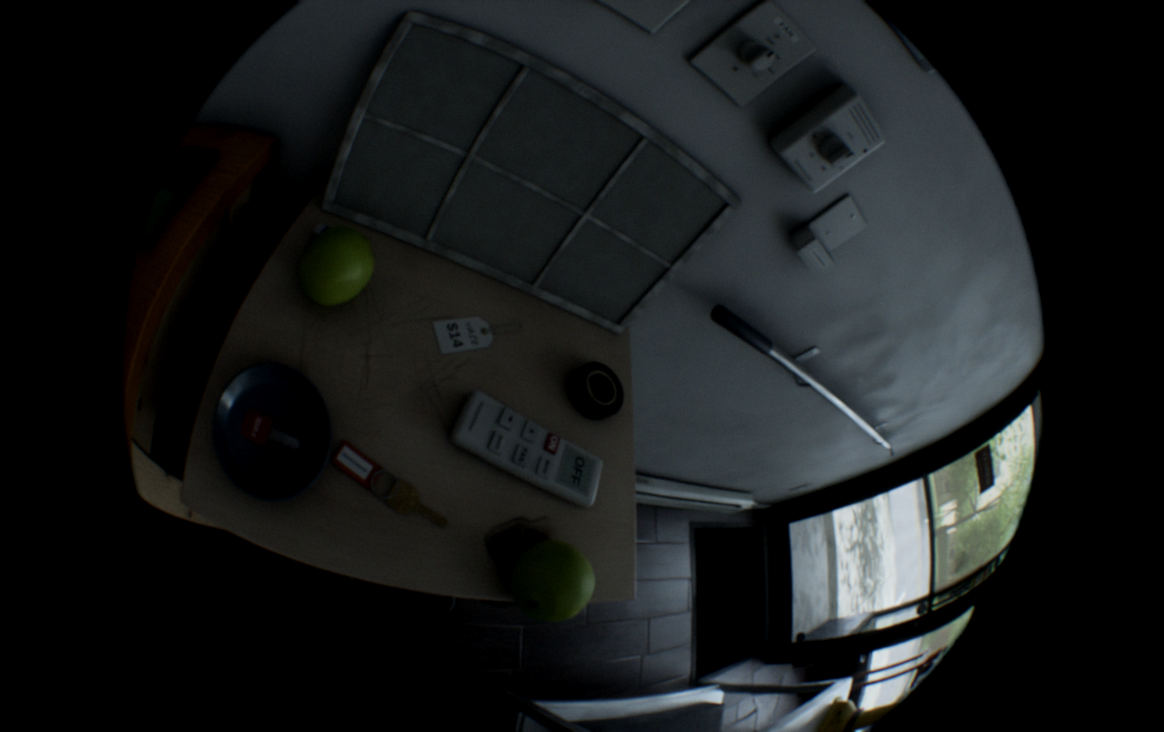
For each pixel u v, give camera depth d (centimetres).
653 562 141.5
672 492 131.7
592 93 27.5
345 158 27.7
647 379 72.2
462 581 26.0
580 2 19.9
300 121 25.9
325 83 22.9
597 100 28.1
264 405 21.4
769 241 42.1
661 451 107.8
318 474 21.4
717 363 66.7
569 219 37.5
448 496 28.7
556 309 45.3
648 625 126.0
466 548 27.6
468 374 34.8
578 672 101.3
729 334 59.1
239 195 23.7
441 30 20.6
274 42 13.9
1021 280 30.5
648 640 122.4
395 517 25.3
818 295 49.4
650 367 68.5
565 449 35.2
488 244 38.4
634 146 32.1
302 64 19.5
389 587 84.4
